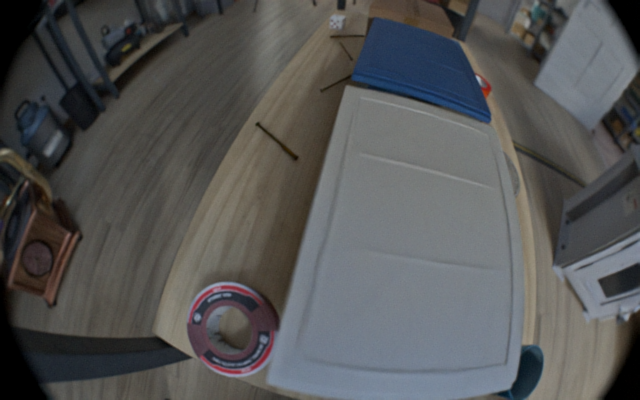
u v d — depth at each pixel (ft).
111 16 2.573
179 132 2.441
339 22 2.341
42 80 1.521
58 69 1.847
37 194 1.226
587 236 1.483
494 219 0.690
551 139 2.892
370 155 0.790
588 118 3.398
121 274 1.563
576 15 1.636
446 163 0.799
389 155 0.800
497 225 0.679
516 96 3.436
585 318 1.302
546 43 5.006
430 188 0.740
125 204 1.930
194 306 0.817
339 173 0.747
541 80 3.756
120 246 1.698
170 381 1.169
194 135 2.412
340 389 0.443
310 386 0.455
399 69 1.114
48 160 1.832
